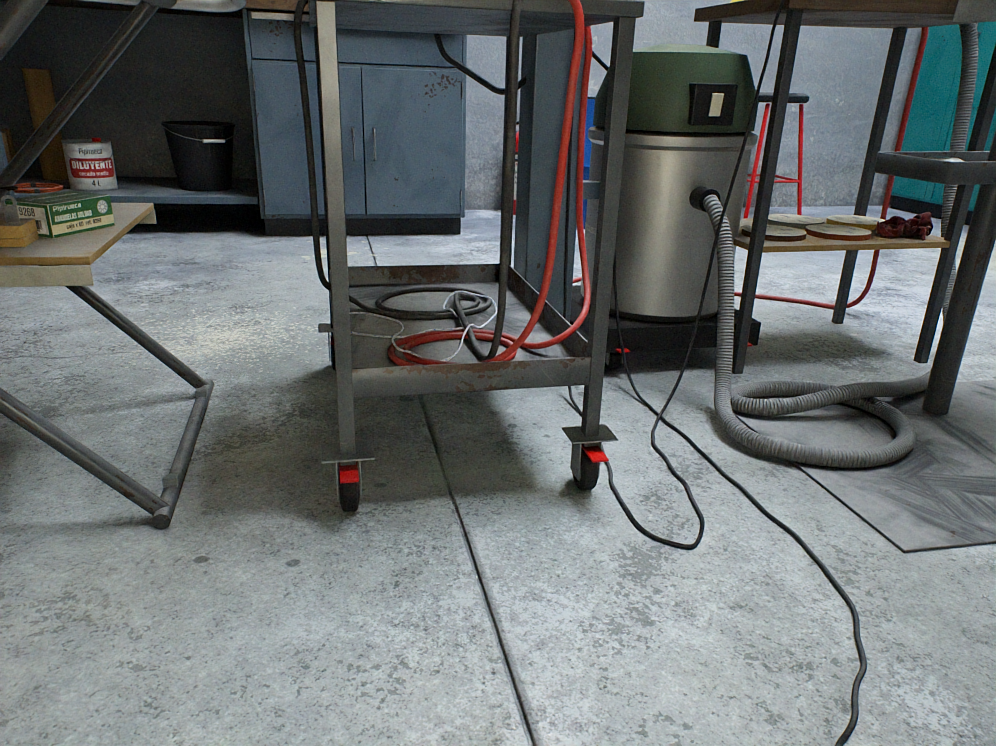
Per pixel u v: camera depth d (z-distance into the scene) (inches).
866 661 37.17
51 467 52.79
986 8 40.06
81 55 135.27
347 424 45.78
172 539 45.16
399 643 37.47
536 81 64.40
